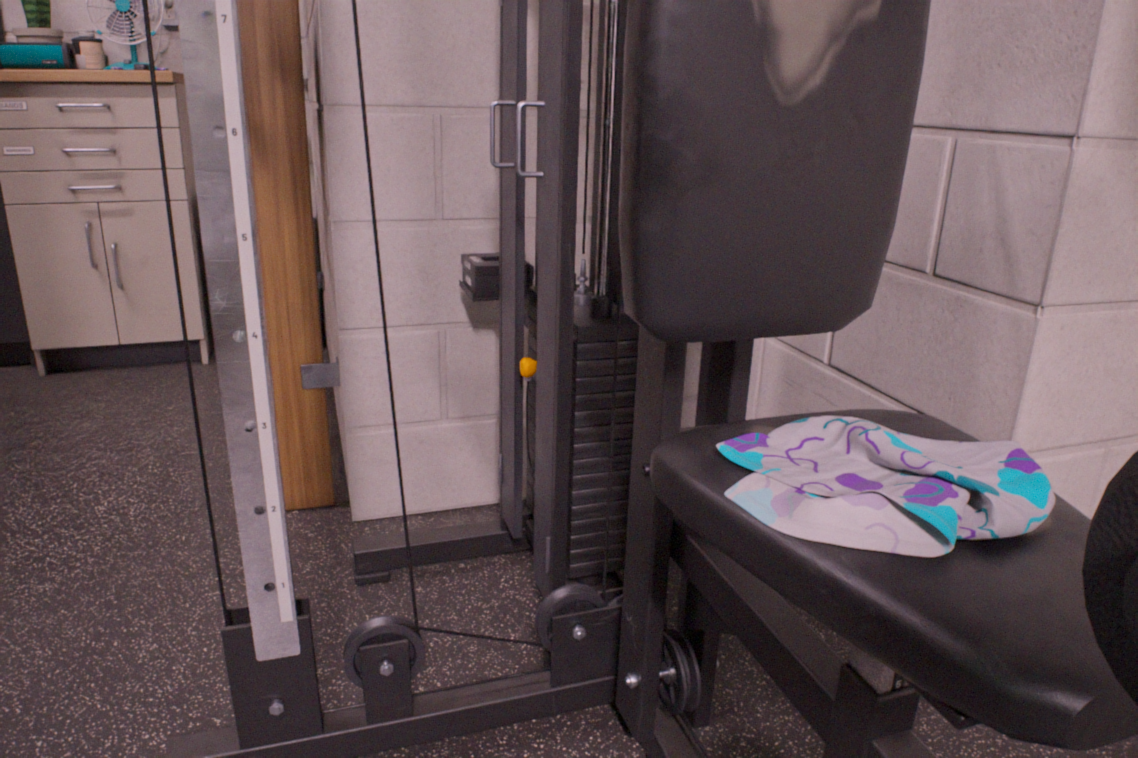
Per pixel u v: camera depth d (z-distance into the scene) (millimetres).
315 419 1601
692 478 586
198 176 734
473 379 1601
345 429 1553
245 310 786
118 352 2479
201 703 1116
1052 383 996
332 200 1402
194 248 2411
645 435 880
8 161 2156
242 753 952
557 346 1041
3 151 2143
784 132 654
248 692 930
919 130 1119
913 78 680
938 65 1067
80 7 2384
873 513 494
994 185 998
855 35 644
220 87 715
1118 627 195
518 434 1315
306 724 970
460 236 1497
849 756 613
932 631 422
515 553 1526
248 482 845
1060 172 905
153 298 2397
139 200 2298
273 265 1479
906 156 712
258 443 835
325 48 1319
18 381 2332
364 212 1427
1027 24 926
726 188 655
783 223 684
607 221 1082
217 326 783
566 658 1069
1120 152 908
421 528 1604
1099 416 1049
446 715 1032
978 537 482
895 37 657
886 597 447
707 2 597
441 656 1235
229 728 985
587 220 1572
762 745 1076
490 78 1421
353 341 1497
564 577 1159
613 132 1045
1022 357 978
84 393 2256
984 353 1036
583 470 1158
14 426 2017
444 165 1445
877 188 704
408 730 1020
